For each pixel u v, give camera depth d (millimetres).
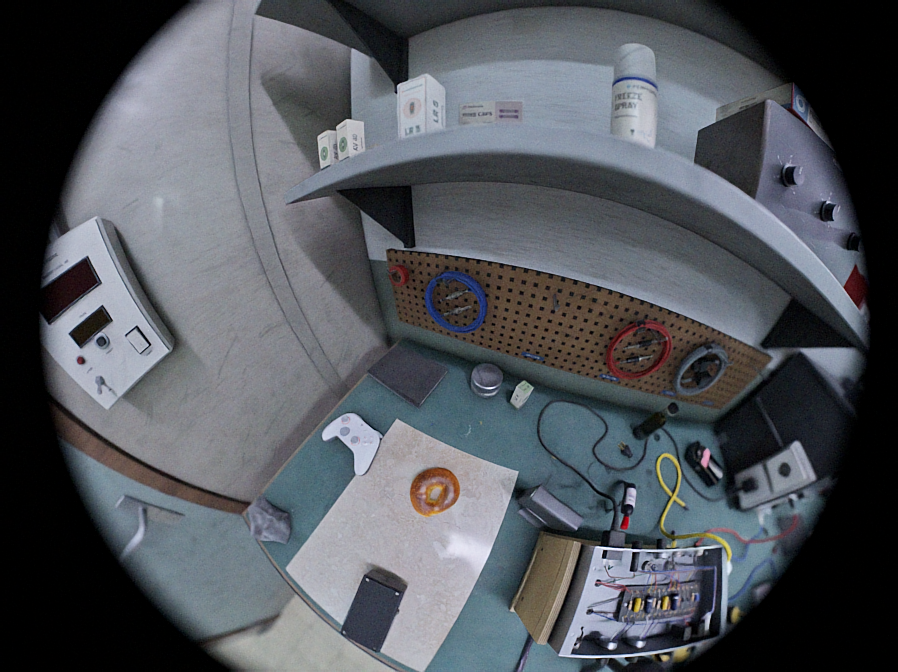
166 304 94
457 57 149
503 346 473
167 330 94
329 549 158
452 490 273
